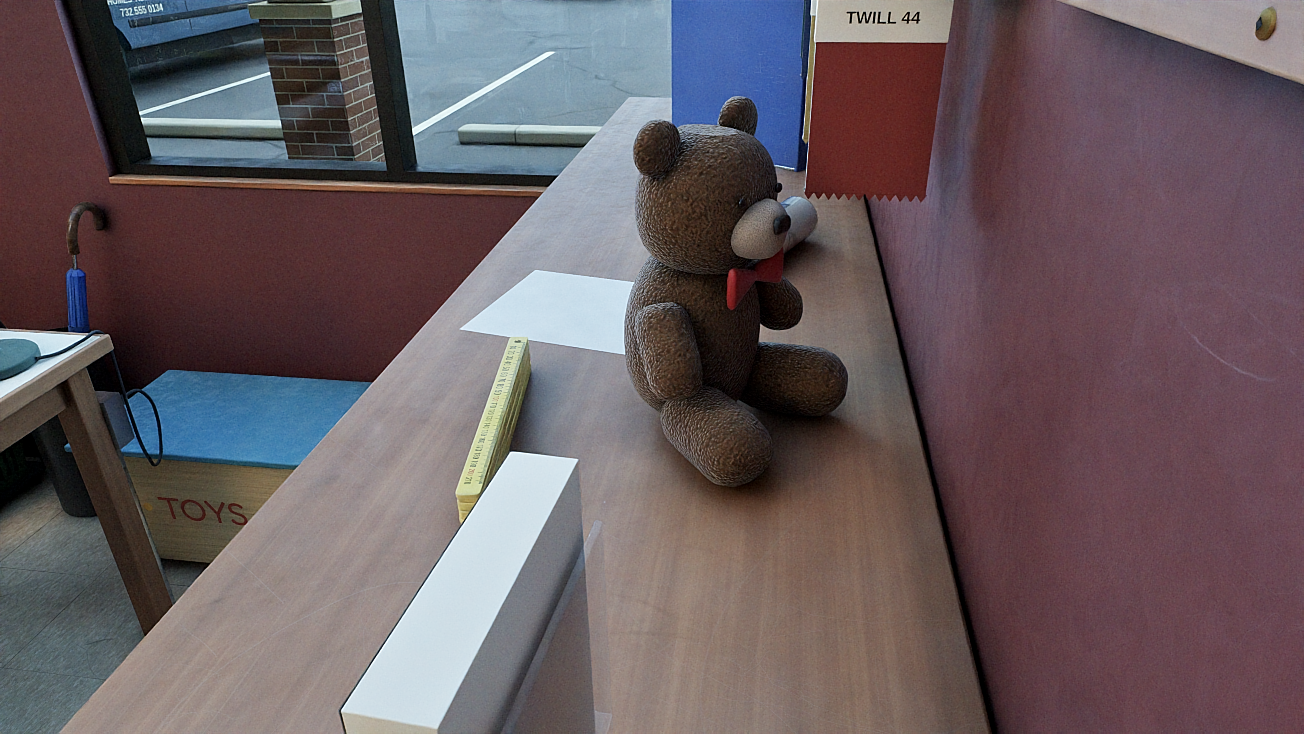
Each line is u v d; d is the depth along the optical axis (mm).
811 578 528
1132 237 306
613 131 1620
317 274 2268
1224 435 237
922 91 568
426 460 648
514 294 929
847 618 497
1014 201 462
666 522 578
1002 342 470
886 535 563
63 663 1965
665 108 1805
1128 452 299
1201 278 255
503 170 2124
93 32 2092
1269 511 214
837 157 596
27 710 1849
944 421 610
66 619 2089
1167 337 274
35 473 2575
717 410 598
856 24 555
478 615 203
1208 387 247
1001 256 482
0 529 2403
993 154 513
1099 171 341
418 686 185
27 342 1668
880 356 789
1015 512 428
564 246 1062
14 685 1910
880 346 807
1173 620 260
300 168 2169
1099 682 312
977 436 513
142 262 2332
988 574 471
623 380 755
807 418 694
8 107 2175
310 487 619
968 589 513
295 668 470
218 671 469
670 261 592
